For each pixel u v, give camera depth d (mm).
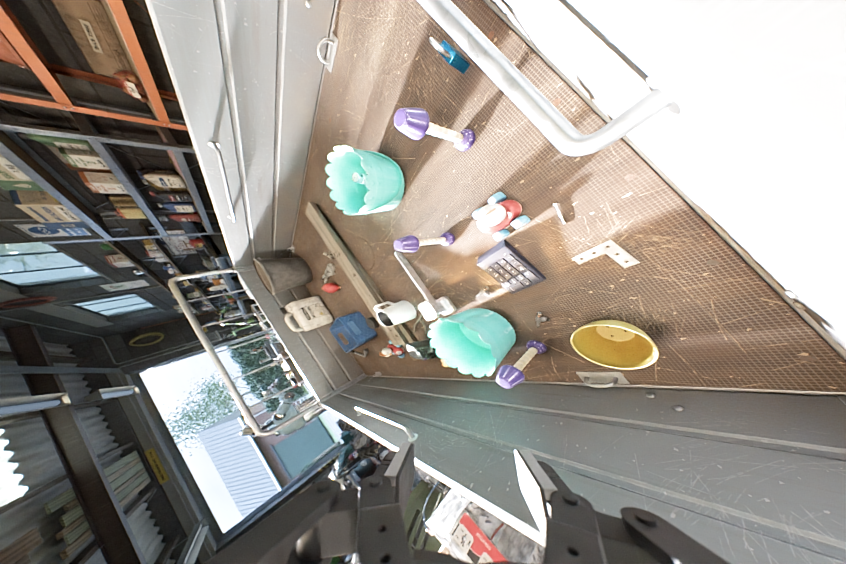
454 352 591
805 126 60
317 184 862
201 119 582
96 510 2644
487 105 369
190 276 1263
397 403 782
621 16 80
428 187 517
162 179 1666
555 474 96
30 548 1524
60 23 1048
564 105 307
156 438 4070
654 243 304
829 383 255
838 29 53
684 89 85
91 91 1287
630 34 85
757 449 236
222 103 568
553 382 509
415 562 54
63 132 1160
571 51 174
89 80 1219
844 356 242
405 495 97
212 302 4900
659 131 153
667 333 334
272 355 4237
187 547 3197
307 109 665
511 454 363
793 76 58
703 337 309
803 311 247
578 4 100
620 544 63
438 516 804
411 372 990
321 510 72
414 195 555
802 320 250
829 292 133
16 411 2198
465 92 383
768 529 184
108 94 1325
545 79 309
